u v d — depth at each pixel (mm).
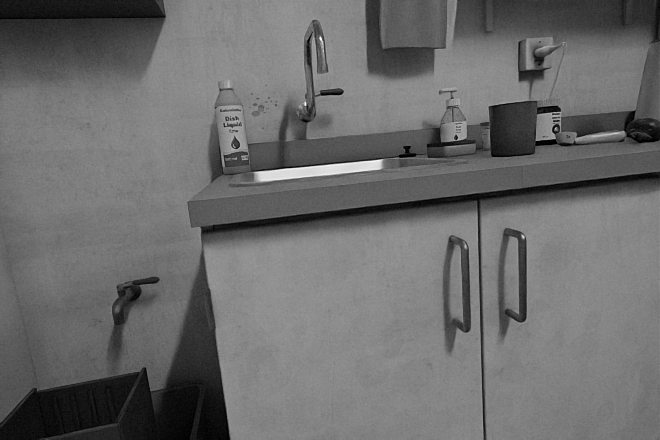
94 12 886
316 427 542
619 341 625
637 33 1214
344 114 1073
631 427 658
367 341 538
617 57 1213
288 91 1034
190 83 984
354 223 507
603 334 617
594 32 1185
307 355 523
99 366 1048
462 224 539
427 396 571
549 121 992
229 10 976
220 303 489
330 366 532
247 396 515
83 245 993
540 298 583
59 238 980
